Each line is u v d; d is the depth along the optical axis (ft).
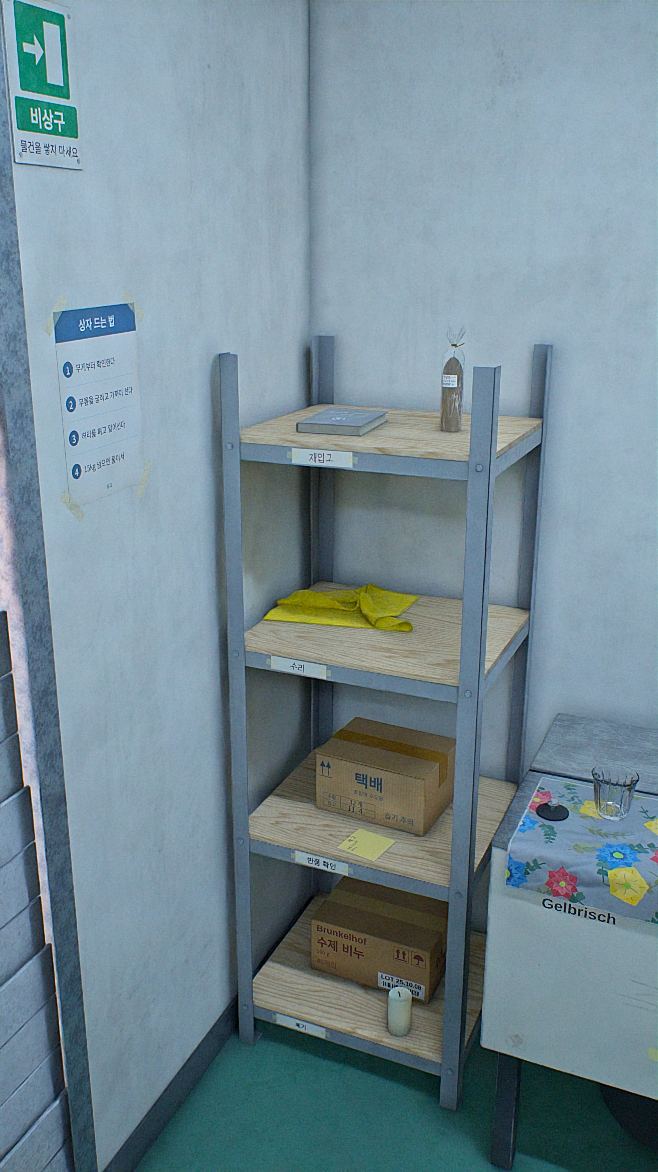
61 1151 5.144
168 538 6.177
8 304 3.944
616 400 6.907
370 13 6.828
